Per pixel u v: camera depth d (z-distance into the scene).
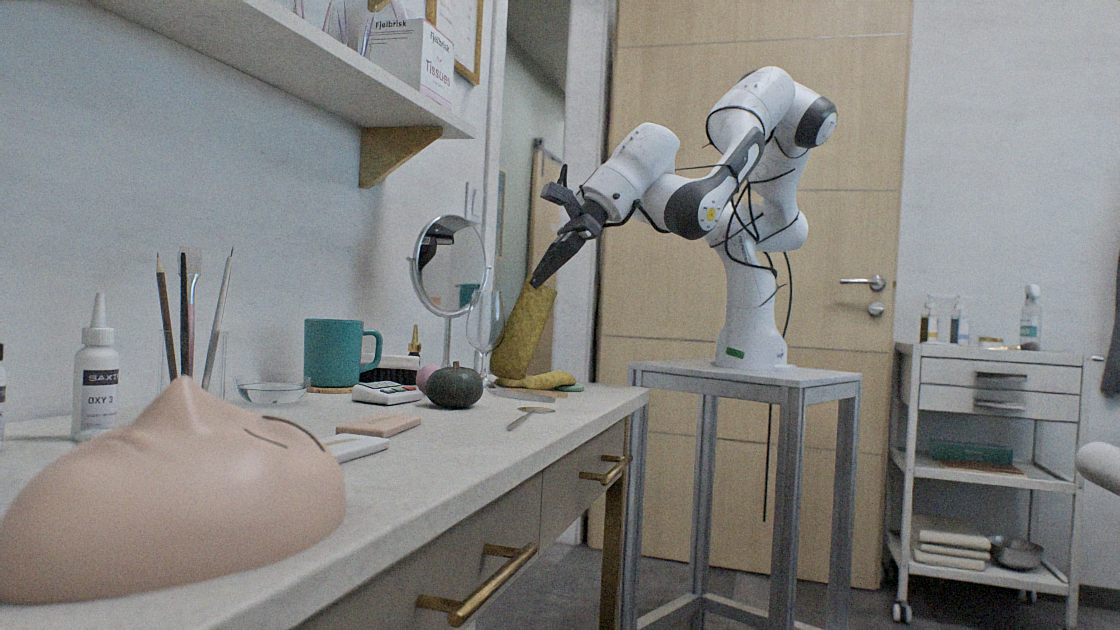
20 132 0.699
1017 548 2.346
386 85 1.001
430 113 1.134
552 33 5.390
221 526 0.346
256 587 0.336
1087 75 2.465
